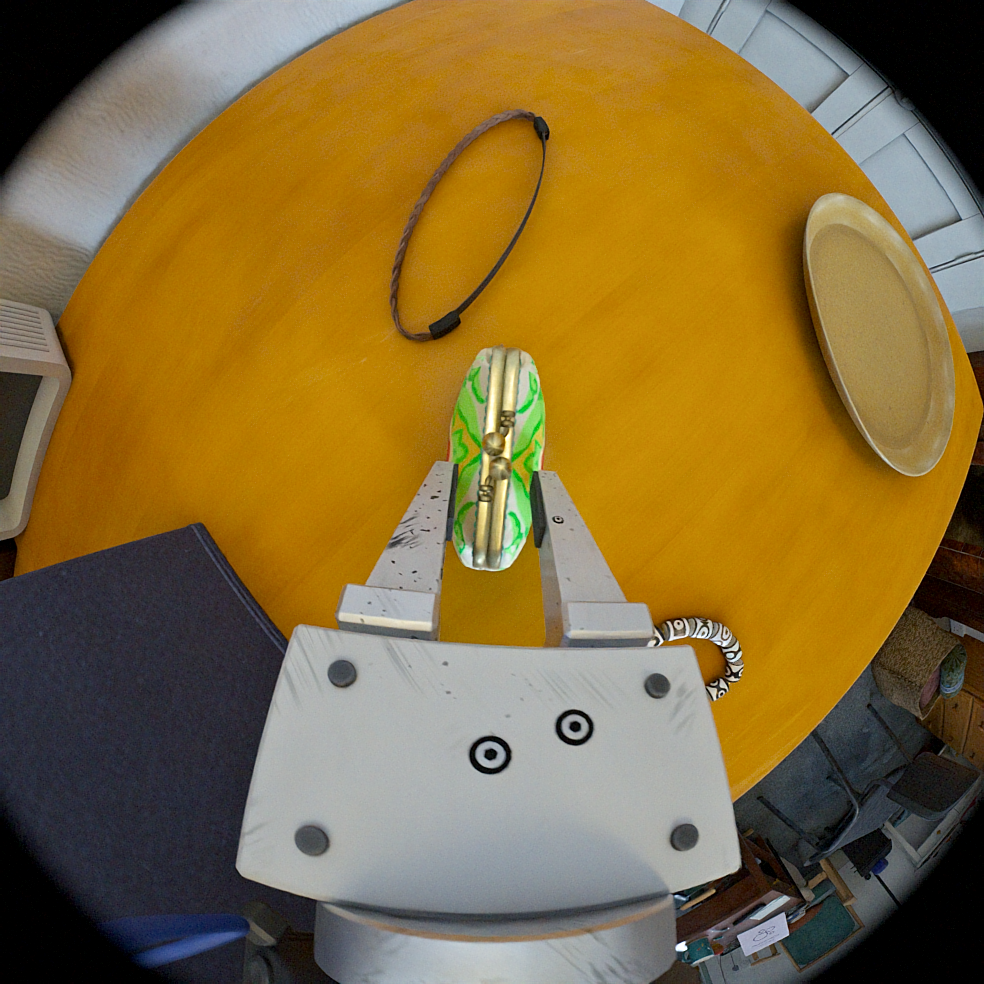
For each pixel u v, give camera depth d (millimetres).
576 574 115
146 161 187
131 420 222
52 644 84
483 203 205
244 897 80
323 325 215
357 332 215
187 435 223
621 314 212
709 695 226
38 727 56
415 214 200
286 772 57
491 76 189
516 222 206
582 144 197
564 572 116
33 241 130
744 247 203
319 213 206
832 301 198
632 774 64
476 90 192
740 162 193
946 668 632
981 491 615
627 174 199
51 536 235
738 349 212
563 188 202
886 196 344
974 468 632
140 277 209
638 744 69
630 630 97
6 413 174
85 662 96
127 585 143
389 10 171
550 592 121
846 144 326
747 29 232
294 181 202
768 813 1094
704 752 67
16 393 177
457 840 53
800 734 242
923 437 202
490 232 207
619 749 68
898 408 204
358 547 228
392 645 84
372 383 218
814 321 190
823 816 1120
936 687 712
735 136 189
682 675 82
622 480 222
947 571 777
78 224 172
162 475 226
